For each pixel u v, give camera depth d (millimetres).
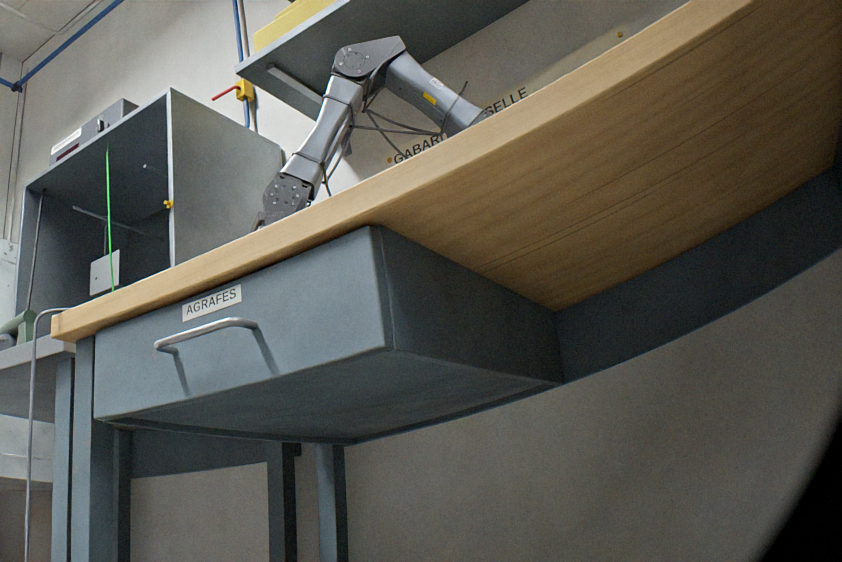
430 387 808
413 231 685
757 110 505
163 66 2223
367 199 652
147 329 842
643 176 608
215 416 876
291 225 716
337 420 960
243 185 1522
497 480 951
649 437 766
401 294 639
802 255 631
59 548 889
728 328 726
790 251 653
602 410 858
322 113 1082
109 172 1775
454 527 967
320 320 653
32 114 2817
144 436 1612
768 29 404
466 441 1034
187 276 808
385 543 1053
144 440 1606
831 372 525
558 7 1206
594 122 522
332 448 1170
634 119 518
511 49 1272
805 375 568
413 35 1368
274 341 686
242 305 740
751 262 711
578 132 535
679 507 659
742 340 696
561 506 833
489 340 746
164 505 1505
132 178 1800
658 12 1012
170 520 1469
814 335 580
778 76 456
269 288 721
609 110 507
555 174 596
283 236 719
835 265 585
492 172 588
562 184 613
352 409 889
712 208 695
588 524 776
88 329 932
